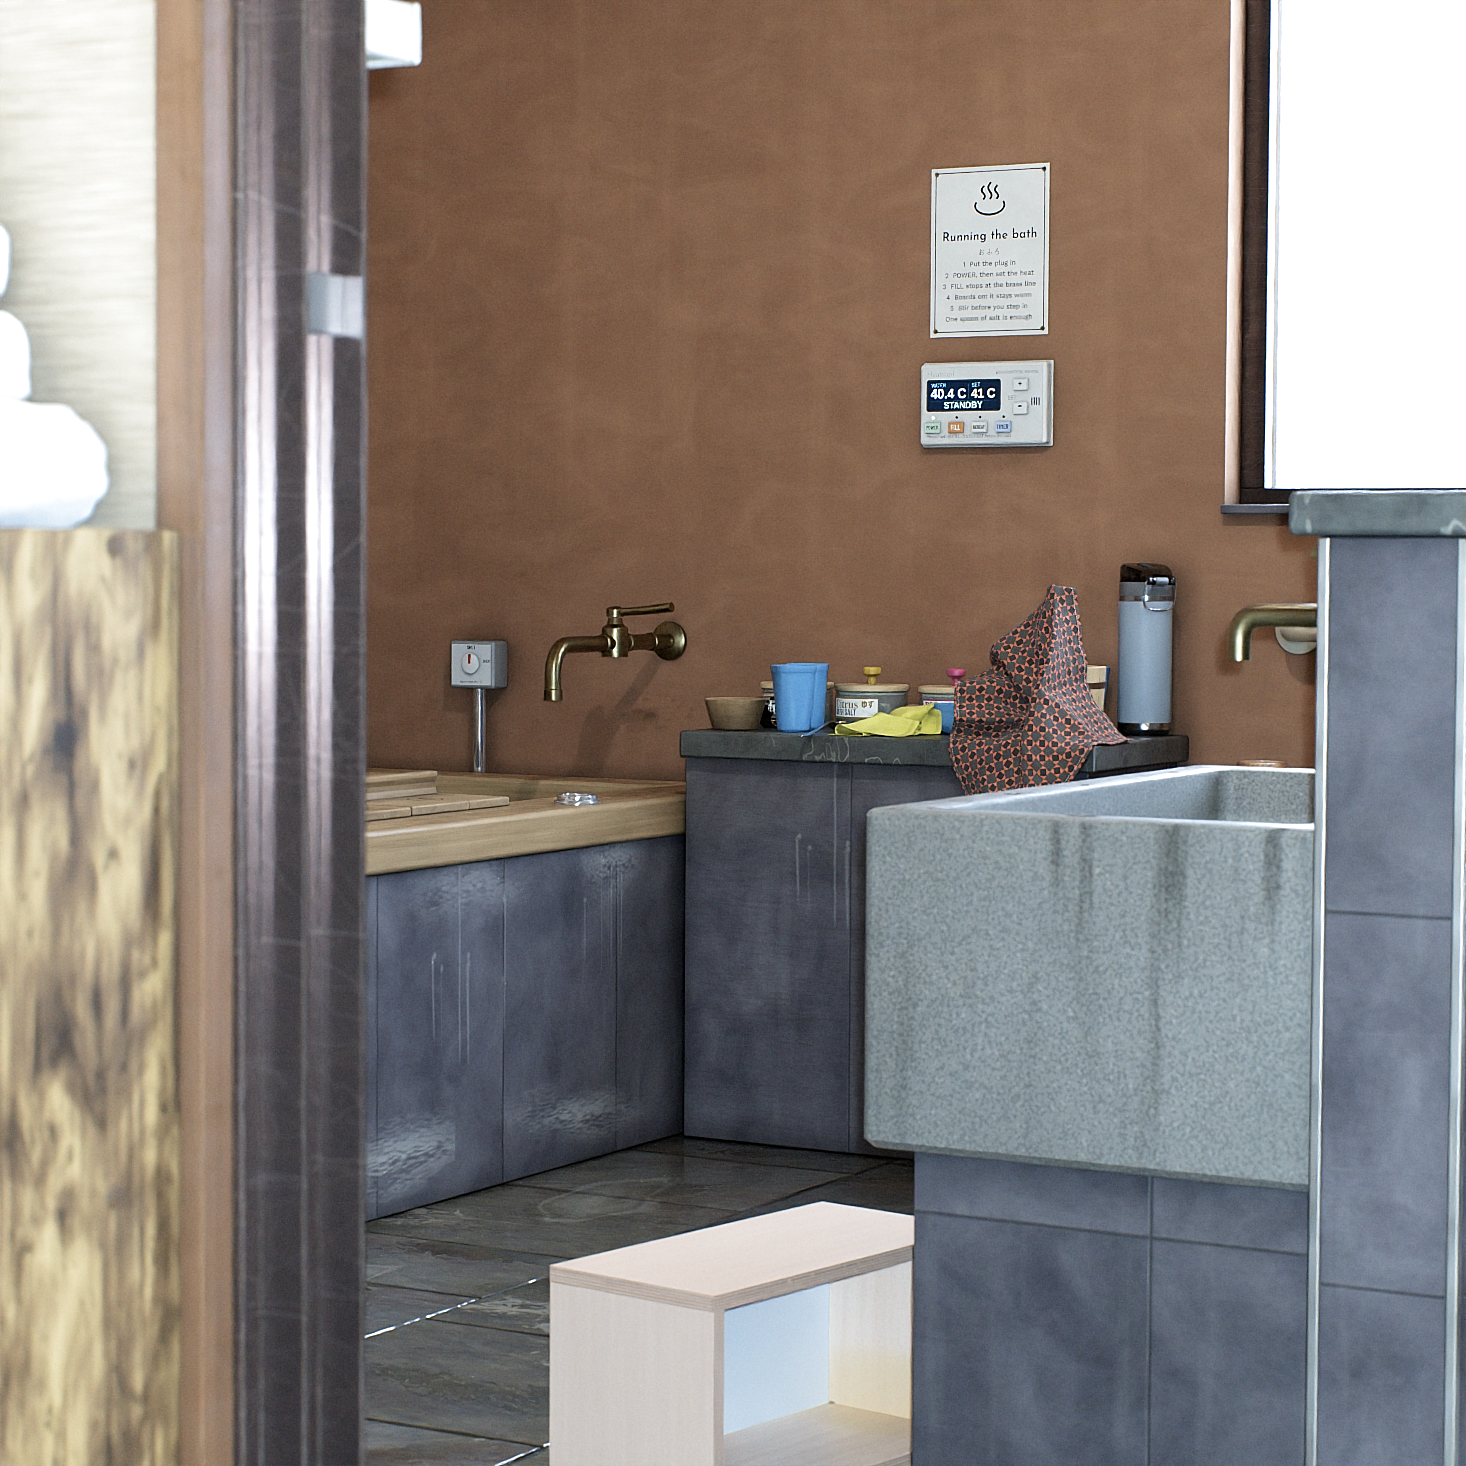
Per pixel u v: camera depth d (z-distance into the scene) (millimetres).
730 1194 4653
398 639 5751
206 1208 1524
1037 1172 2925
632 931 5001
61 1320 1459
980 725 4839
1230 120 4969
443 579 5699
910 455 5249
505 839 4677
